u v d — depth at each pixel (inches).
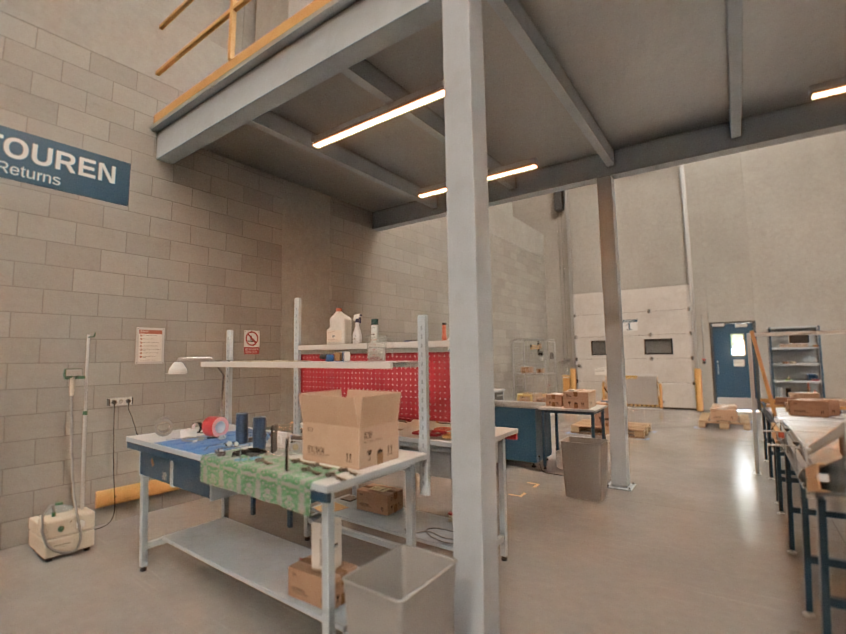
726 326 410.67
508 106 157.10
